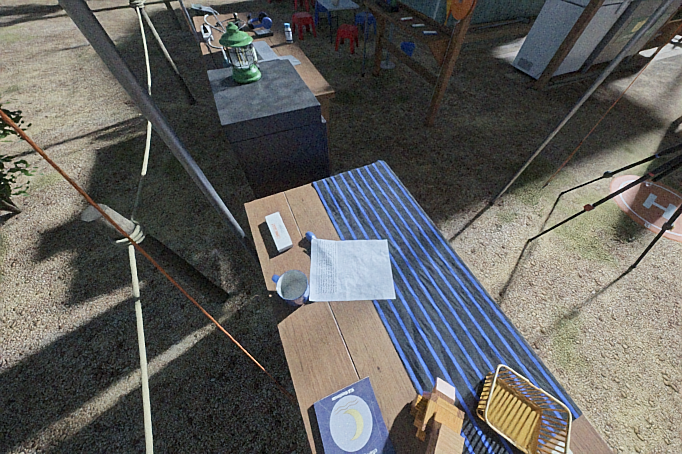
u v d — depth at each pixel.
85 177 1.971
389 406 0.587
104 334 1.323
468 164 2.270
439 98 2.342
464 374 0.631
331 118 2.607
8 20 3.763
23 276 1.486
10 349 1.264
